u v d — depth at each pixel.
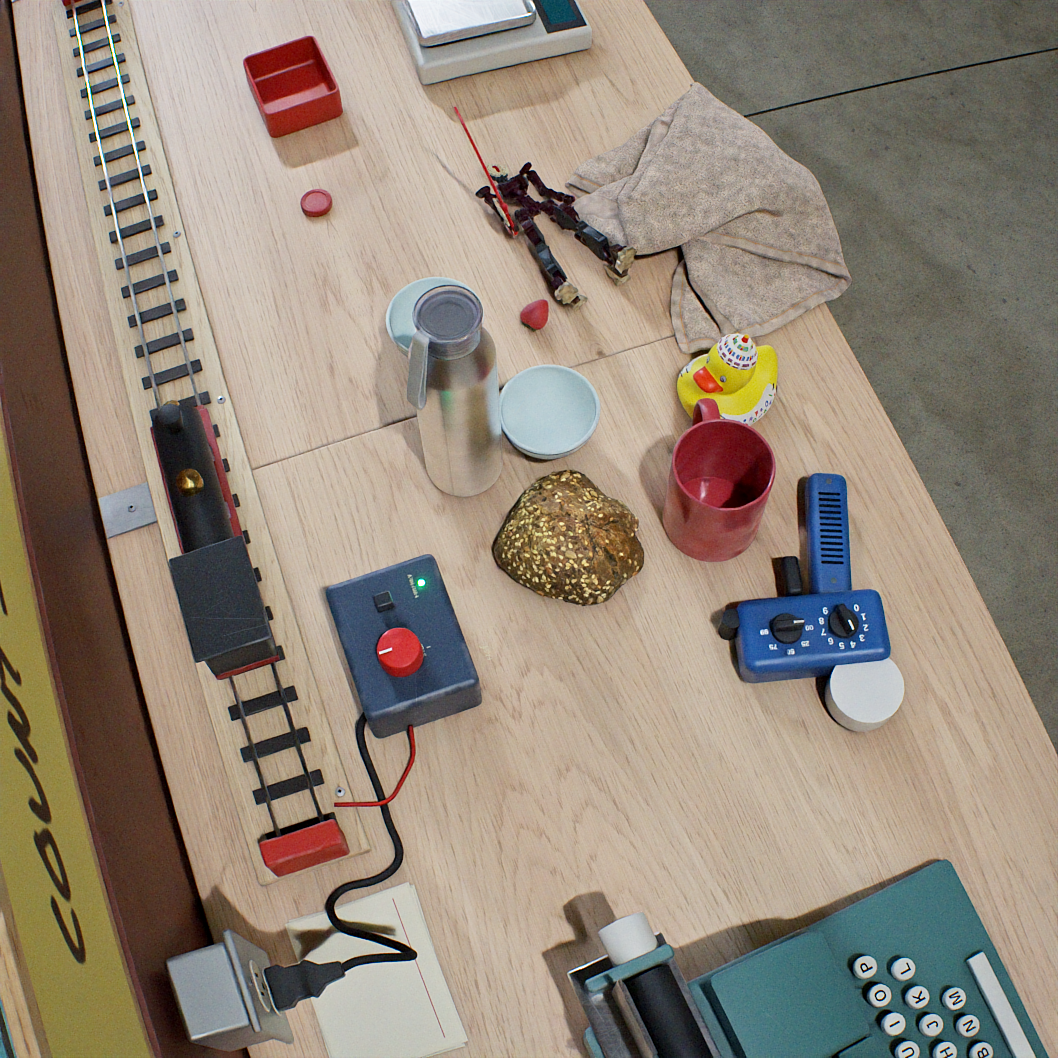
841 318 2.126
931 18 2.436
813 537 1.071
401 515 1.119
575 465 1.137
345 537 1.111
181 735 1.040
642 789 1.017
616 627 1.074
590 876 0.989
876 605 1.036
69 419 1.135
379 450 1.146
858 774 1.018
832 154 2.276
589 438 1.099
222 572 0.979
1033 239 2.197
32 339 1.062
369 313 1.206
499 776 1.023
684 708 1.044
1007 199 2.235
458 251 1.234
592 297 1.210
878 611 1.034
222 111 1.321
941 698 1.043
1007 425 2.038
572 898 0.982
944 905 0.949
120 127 1.296
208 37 1.371
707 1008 0.873
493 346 0.978
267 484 1.134
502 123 1.303
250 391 1.174
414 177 1.274
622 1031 0.858
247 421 1.161
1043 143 2.295
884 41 2.404
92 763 0.814
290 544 1.109
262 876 0.979
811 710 1.041
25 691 0.724
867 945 0.923
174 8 1.395
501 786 1.020
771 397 1.133
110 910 0.740
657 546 1.104
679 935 0.968
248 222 1.255
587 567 1.059
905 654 1.059
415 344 0.932
